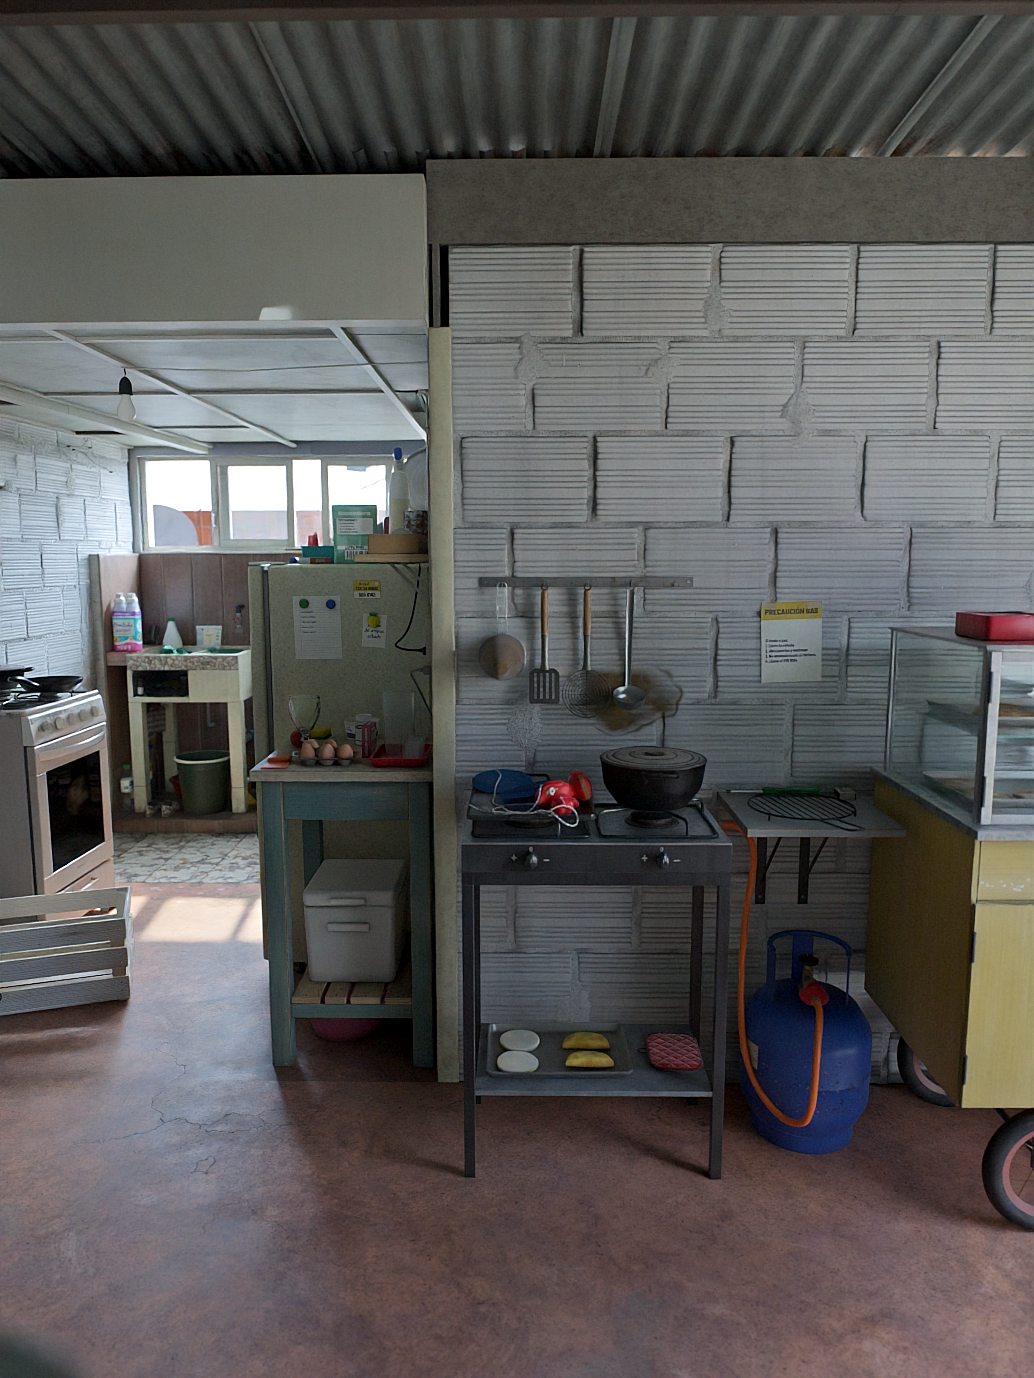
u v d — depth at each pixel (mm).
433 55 1857
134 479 5271
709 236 2251
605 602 2376
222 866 4347
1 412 3993
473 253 2267
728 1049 2532
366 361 2925
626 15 1603
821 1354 1674
